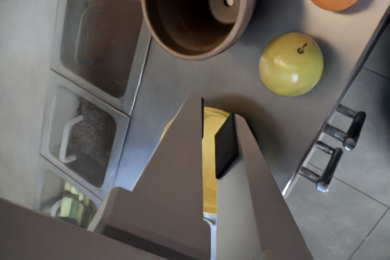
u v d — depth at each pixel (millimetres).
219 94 452
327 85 383
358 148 1230
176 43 366
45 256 58
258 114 433
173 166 106
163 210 84
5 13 612
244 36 413
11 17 607
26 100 655
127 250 67
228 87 442
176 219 83
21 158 720
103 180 644
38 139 672
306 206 1394
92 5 556
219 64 439
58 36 559
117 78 575
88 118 658
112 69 575
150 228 77
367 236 1307
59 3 537
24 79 639
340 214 1334
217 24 413
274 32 394
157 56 481
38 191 719
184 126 129
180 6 386
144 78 503
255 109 433
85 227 751
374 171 1226
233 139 146
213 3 413
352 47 359
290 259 94
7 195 793
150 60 489
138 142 546
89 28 573
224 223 124
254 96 429
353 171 1263
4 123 713
